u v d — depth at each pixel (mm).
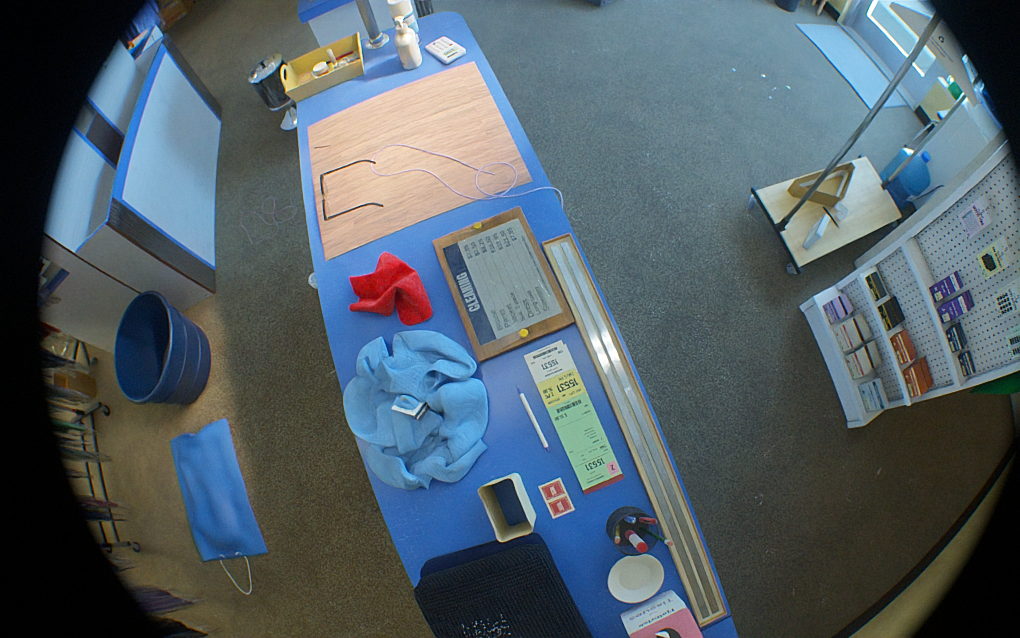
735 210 2007
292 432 1760
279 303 1939
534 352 894
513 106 2216
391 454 824
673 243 1962
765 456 1675
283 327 1903
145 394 1577
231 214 2110
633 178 2065
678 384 1783
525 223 967
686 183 2053
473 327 904
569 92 2237
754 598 1482
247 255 2025
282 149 2220
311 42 2529
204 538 1562
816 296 1726
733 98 2225
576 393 868
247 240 2052
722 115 2183
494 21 2457
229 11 2918
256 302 1945
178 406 1793
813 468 1642
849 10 2390
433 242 962
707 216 1999
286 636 1449
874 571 1441
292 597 1522
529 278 930
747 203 2017
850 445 1656
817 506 1587
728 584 1516
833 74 2334
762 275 1908
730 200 2023
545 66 2305
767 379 1771
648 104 2205
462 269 940
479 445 828
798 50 2395
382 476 817
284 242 2034
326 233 997
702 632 713
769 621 1435
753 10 2526
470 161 1038
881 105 970
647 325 1858
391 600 1539
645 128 2154
